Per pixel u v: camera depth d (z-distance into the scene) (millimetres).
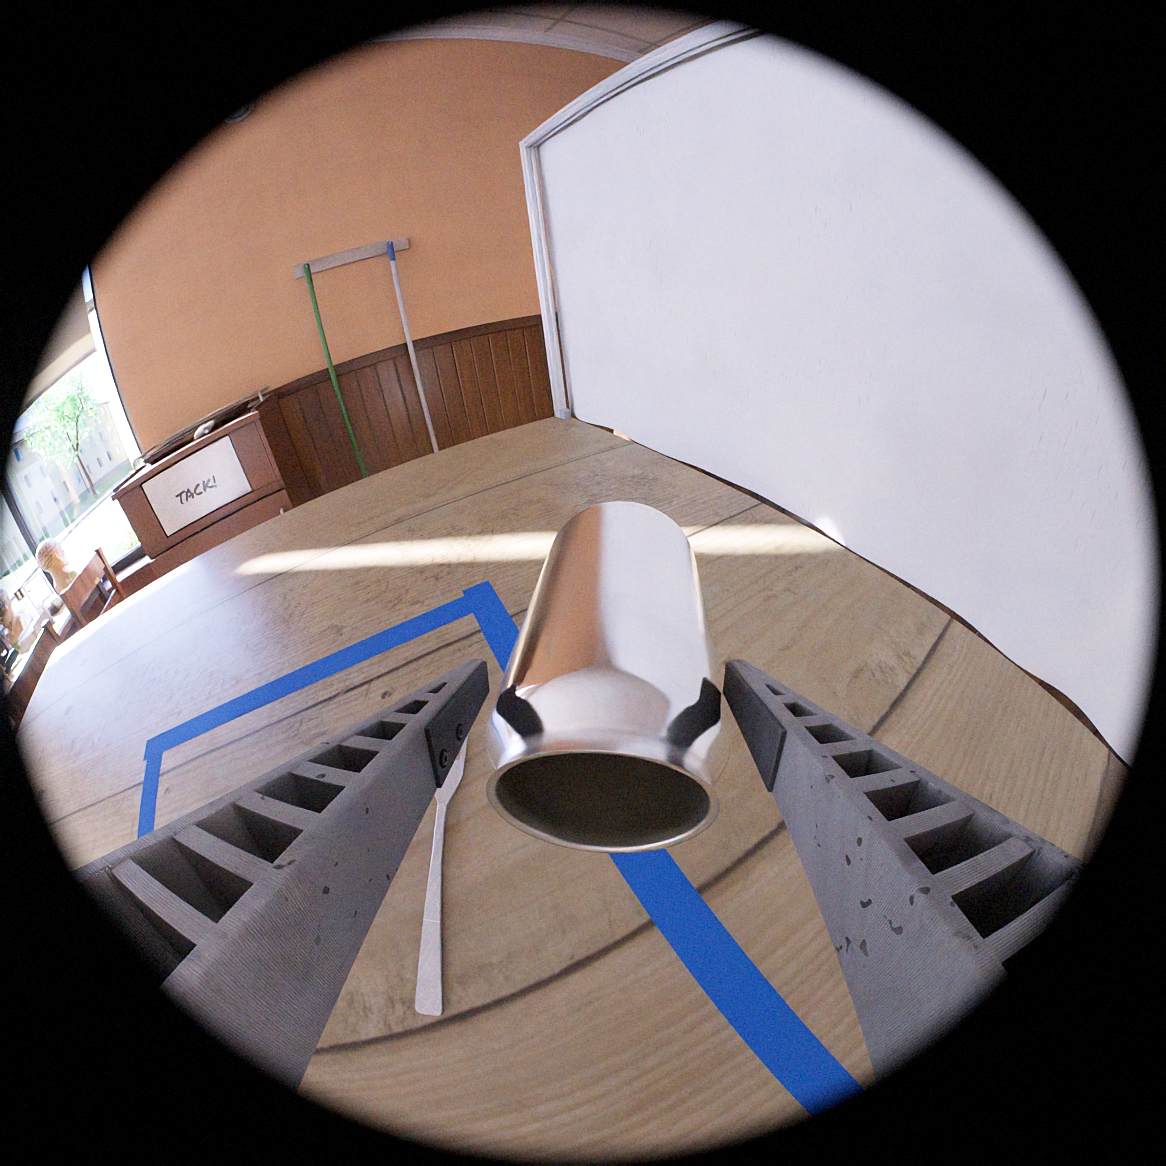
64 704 276
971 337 182
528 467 608
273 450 1133
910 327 223
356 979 134
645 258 437
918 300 204
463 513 515
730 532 421
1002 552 227
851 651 279
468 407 1926
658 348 506
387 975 139
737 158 253
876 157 149
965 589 273
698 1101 79
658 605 108
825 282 271
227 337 1119
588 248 525
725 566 378
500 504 522
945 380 220
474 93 953
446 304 1586
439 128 1024
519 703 89
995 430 199
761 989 122
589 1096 88
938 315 197
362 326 1444
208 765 239
